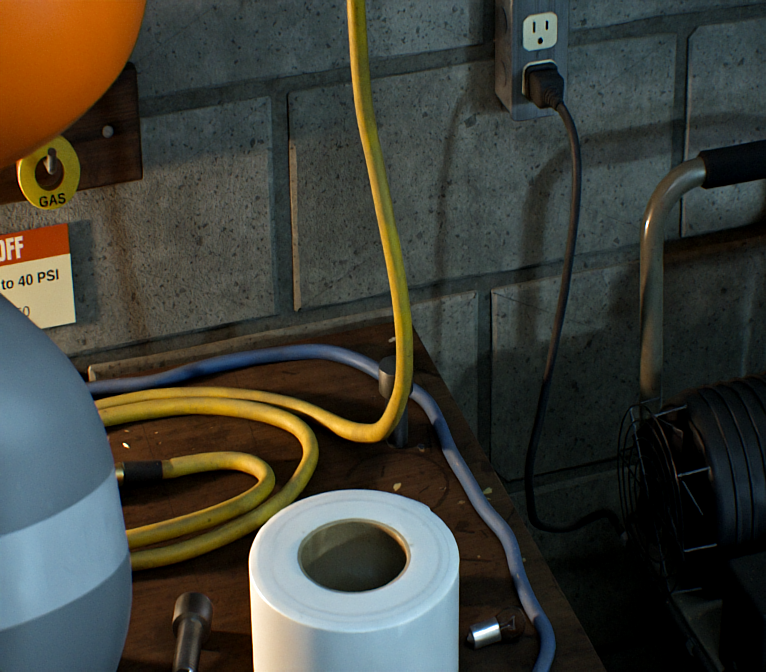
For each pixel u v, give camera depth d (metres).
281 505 1.713
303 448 1.781
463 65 1.907
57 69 0.816
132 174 1.823
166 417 1.839
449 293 2.004
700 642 1.838
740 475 1.798
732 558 1.815
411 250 1.966
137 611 1.619
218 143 1.862
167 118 1.838
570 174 1.987
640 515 1.968
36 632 0.857
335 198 1.920
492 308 2.022
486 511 1.698
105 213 1.855
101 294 1.885
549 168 1.977
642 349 1.909
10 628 0.852
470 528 1.699
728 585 1.771
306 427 1.796
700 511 1.798
